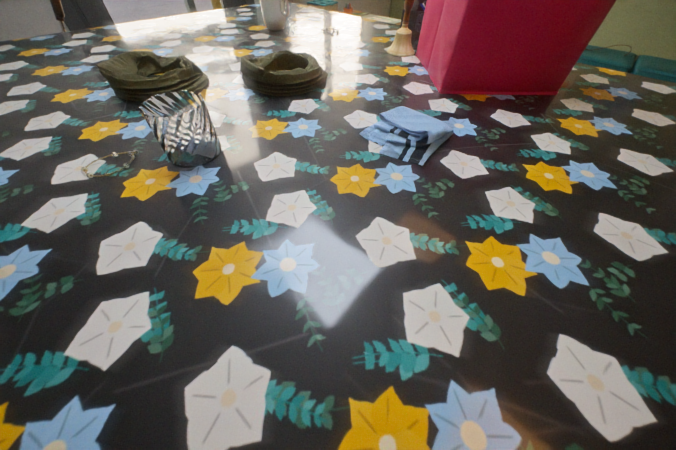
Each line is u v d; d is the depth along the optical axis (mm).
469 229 310
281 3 851
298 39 848
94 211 322
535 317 240
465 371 209
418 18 843
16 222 308
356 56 739
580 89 600
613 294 256
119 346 218
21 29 1108
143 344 220
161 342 221
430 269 272
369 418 188
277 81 528
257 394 197
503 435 183
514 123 487
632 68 1645
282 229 306
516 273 271
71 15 1179
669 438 183
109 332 226
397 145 418
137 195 342
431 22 620
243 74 583
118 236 296
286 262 276
